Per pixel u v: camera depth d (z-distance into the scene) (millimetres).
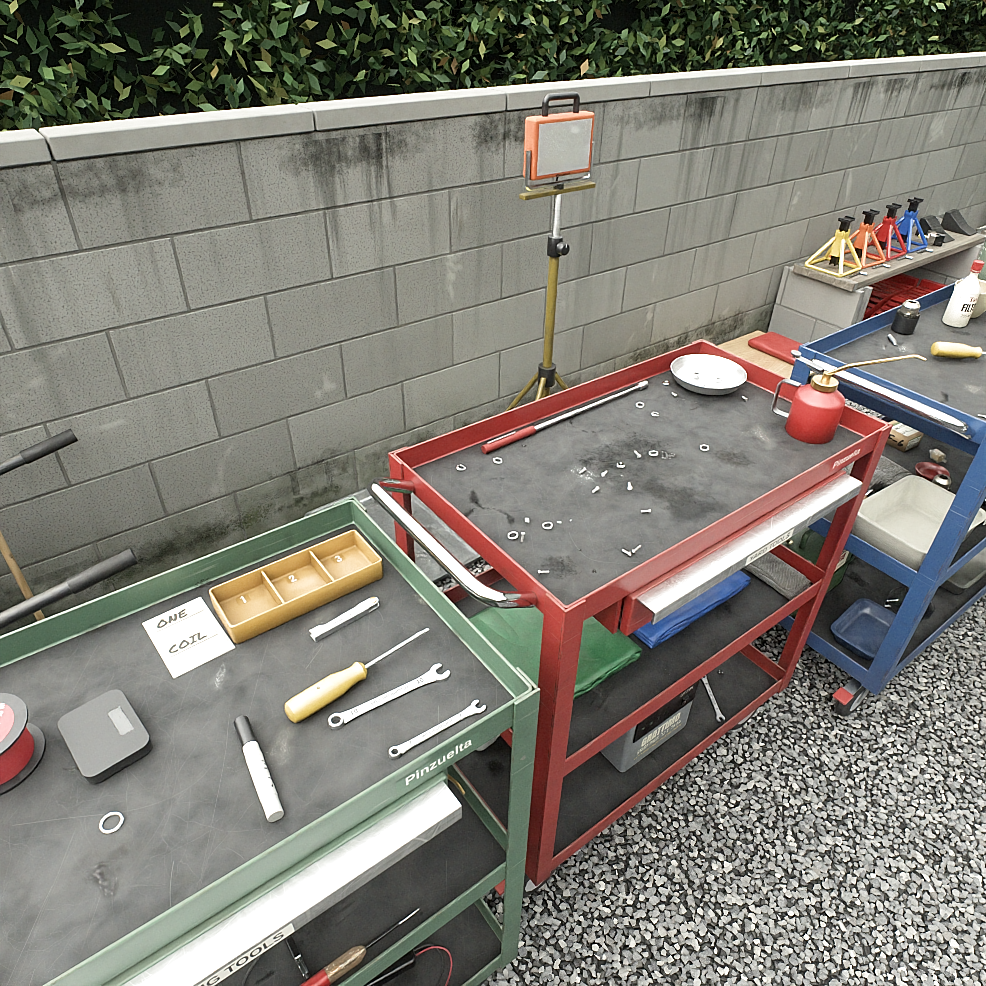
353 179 1900
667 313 2999
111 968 570
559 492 1125
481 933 1215
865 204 3536
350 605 920
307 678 825
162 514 2042
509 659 1280
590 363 2856
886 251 3309
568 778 1453
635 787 1439
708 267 3015
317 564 949
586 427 1284
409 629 889
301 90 2981
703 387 1355
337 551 994
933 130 3587
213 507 2133
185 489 2047
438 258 2184
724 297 3192
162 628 879
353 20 3092
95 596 2038
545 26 3488
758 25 4362
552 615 891
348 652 857
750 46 4598
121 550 2018
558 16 3575
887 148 3408
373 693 810
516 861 975
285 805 700
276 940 625
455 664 846
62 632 858
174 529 2089
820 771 1652
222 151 1674
